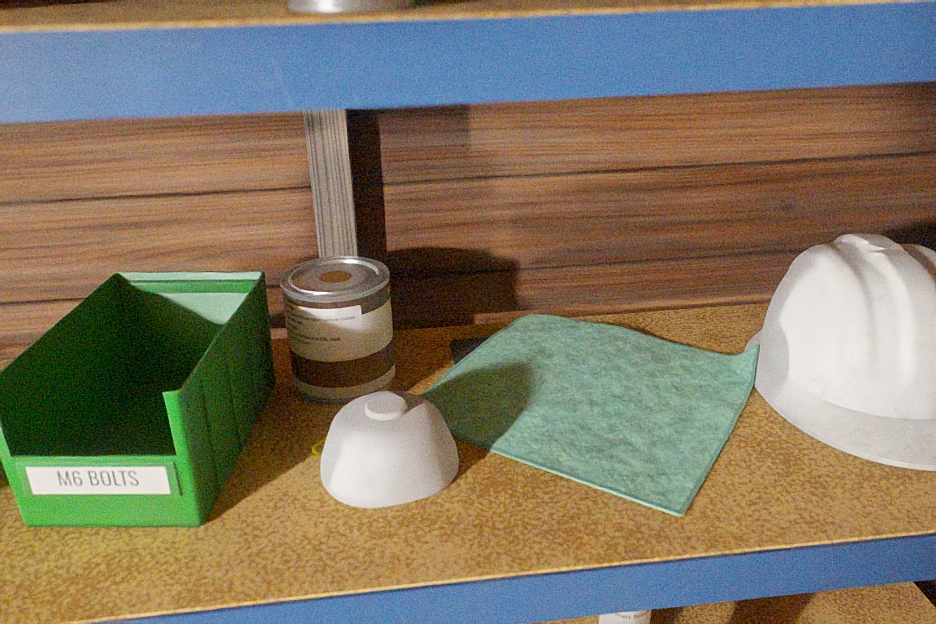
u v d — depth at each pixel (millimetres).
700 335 919
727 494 656
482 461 705
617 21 427
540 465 694
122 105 414
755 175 977
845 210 1011
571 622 1082
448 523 631
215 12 462
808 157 977
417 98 430
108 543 619
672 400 780
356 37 414
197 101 417
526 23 422
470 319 1009
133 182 889
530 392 799
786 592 615
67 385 701
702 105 933
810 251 806
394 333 940
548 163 939
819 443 720
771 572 605
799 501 647
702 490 662
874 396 717
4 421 613
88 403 734
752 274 1032
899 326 703
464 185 937
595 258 996
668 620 1082
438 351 897
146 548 613
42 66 402
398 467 643
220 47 408
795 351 766
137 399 808
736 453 708
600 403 777
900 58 455
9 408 619
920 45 453
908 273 720
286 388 829
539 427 747
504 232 967
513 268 990
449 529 624
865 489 659
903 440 696
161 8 499
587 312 1025
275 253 942
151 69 408
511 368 845
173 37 404
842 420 722
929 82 956
